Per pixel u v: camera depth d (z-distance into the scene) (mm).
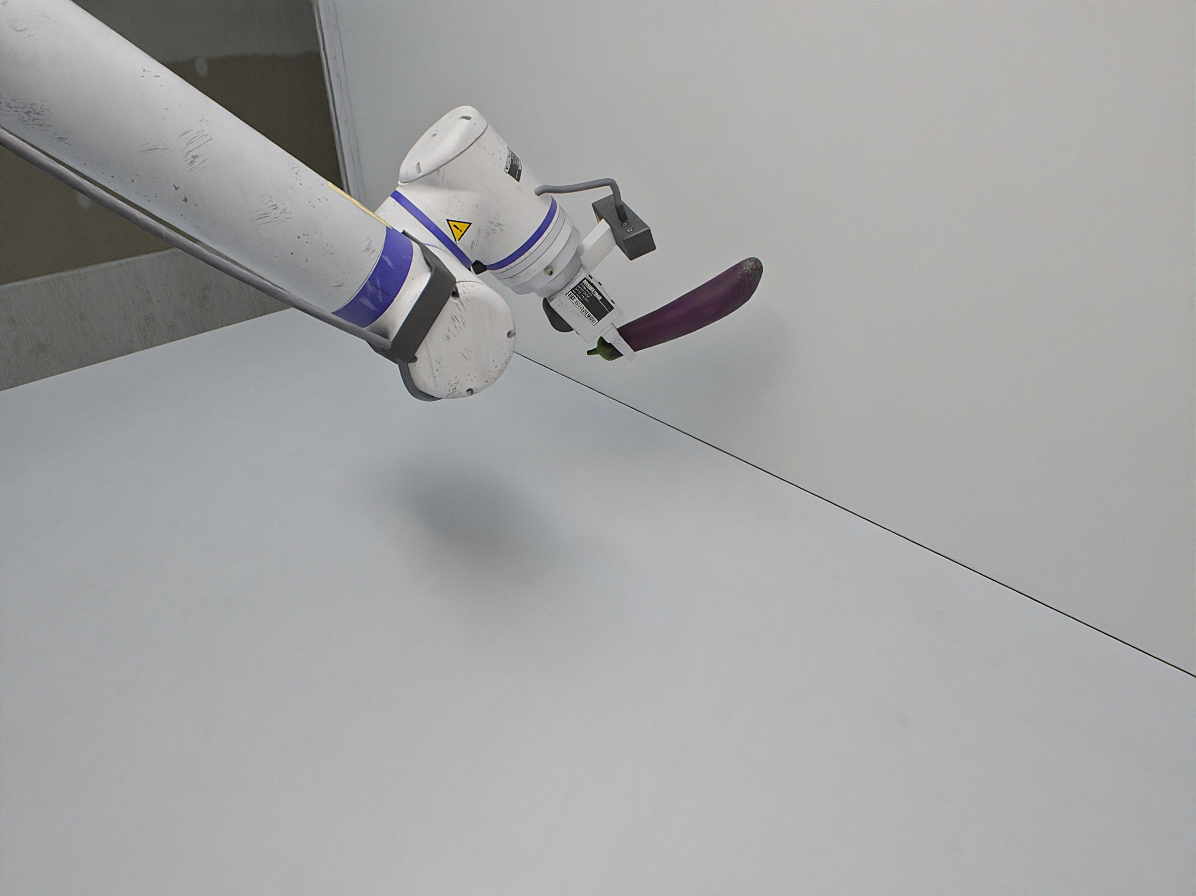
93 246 2160
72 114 430
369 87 1316
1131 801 589
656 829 574
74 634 746
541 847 563
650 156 927
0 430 1086
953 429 777
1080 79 588
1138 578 699
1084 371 666
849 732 647
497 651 727
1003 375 719
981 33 624
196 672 705
